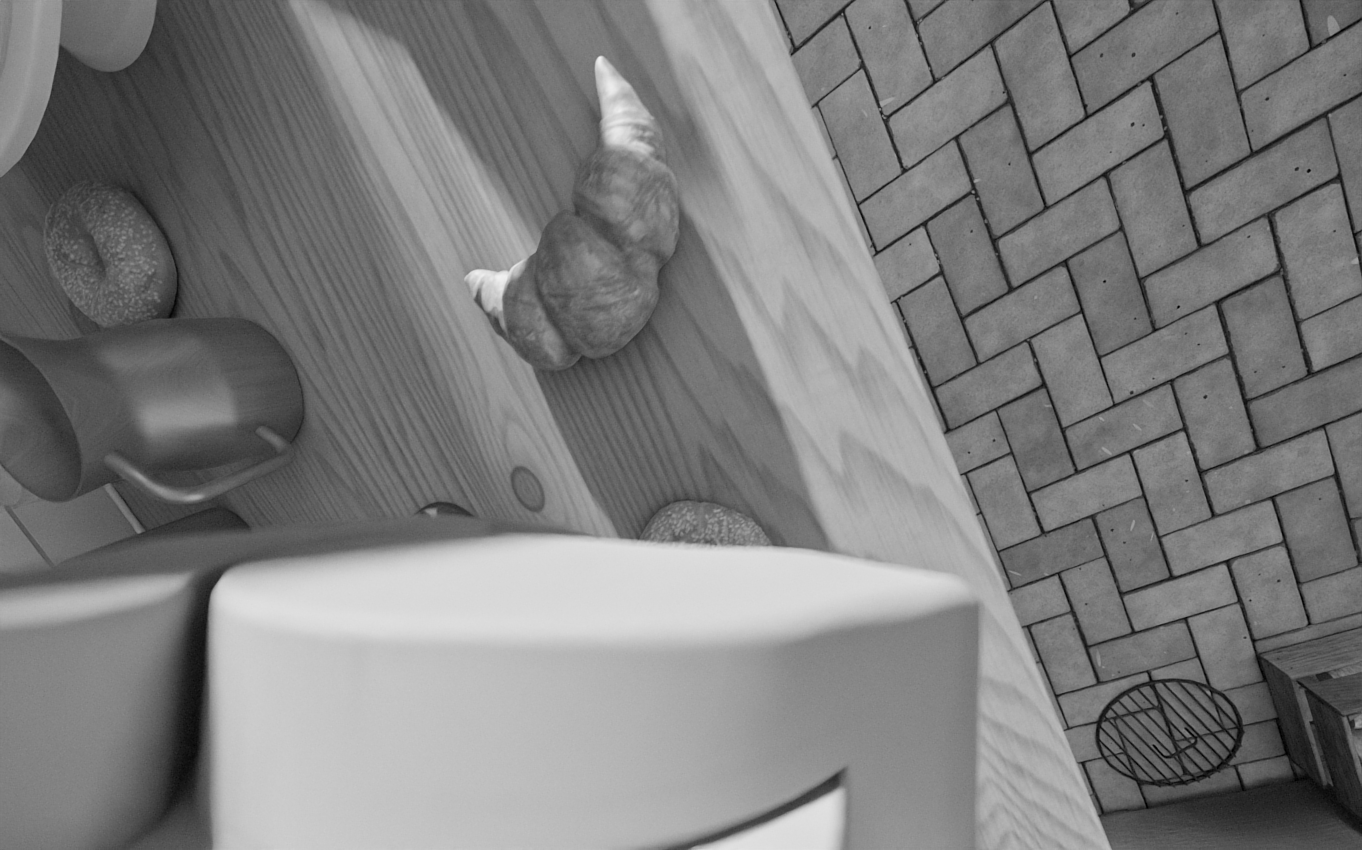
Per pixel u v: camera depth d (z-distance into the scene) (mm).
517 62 229
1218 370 931
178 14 262
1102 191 895
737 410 252
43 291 347
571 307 204
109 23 263
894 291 1022
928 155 944
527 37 225
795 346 236
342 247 280
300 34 250
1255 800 1106
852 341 229
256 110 268
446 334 280
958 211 957
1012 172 918
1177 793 1192
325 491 338
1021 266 957
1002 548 1123
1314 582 994
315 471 335
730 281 235
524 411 282
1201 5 797
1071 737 1215
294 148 269
